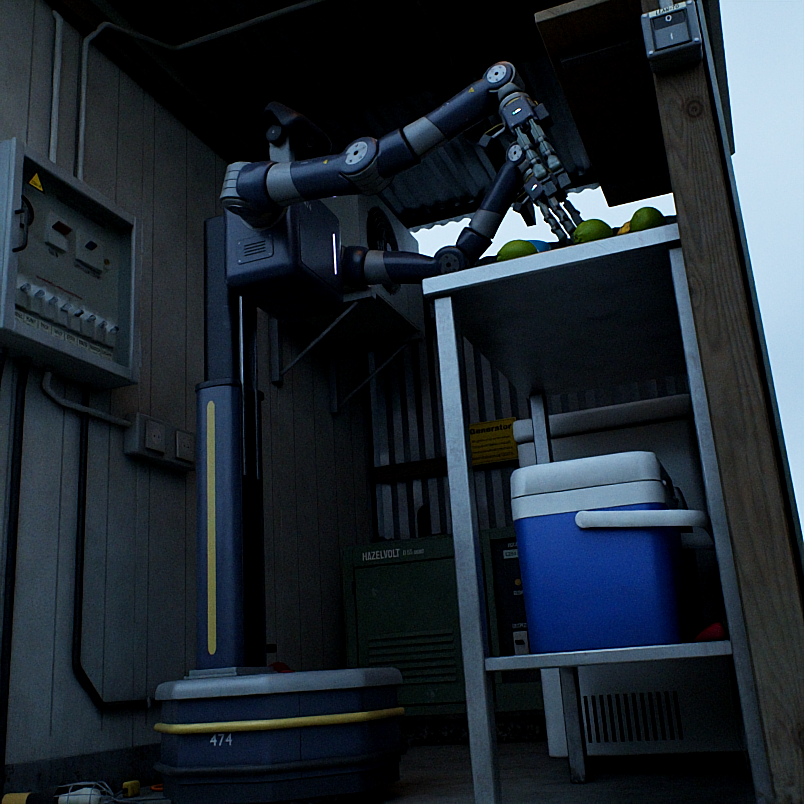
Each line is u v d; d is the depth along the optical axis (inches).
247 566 80.81
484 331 70.19
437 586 137.24
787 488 48.39
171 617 107.99
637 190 89.24
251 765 66.91
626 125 78.35
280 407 142.20
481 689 55.59
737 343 51.08
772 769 45.43
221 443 82.30
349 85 142.96
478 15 129.35
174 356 117.50
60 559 92.63
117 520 101.81
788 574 47.29
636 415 87.79
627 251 58.37
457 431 60.25
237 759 67.85
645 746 80.44
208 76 132.77
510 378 81.85
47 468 93.04
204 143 133.72
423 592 137.82
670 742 79.78
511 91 67.68
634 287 63.81
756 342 52.42
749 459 49.36
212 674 76.85
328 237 89.46
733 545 48.64
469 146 159.49
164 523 109.73
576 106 75.24
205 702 69.95
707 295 52.35
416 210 178.15
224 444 82.25
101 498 99.94
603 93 73.76
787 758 45.31
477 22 131.17
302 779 67.76
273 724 67.32
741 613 51.28
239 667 76.86
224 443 82.28
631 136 80.03
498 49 136.29
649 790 70.00
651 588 55.42
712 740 78.60
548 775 84.22
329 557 149.48
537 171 63.78
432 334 174.80
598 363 79.35
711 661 80.13
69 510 95.00
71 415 97.66
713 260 52.72
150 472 108.82
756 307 51.50
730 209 55.02
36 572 89.31
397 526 168.07
